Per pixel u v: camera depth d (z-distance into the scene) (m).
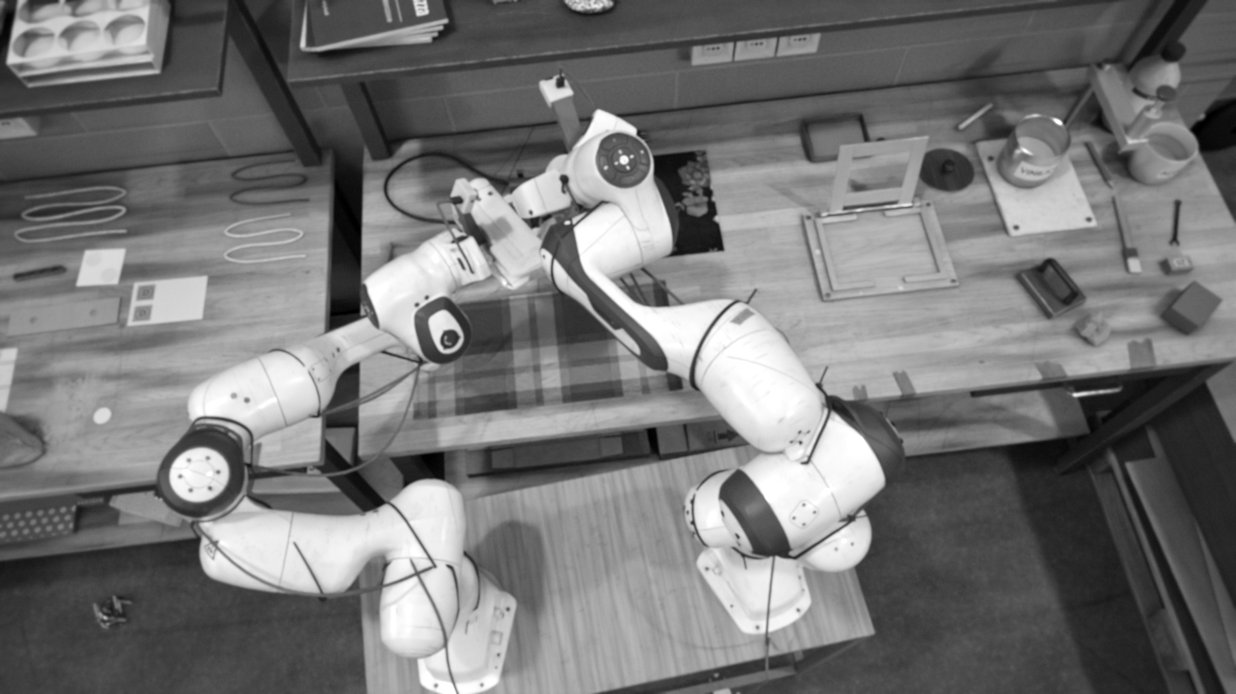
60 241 1.835
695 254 1.771
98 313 1.751
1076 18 1.843
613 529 1.626
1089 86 1.699
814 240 1.762
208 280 1.781
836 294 1.707
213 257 1.805
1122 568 2.344
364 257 1.793
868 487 0.947
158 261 1.805
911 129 1.891
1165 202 1.789
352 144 1.950
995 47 1.895
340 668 2.302
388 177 1.873
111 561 2.446
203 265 1.797
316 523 1.201
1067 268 1.729
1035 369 1.637
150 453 1.621
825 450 0.939
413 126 1.919
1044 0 1.397
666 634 1.542
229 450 1.129
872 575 2.362
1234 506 1.930
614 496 1.654
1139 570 2.324
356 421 2.412
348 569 1.191
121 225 1.847
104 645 2.347
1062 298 1.677
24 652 2.345
